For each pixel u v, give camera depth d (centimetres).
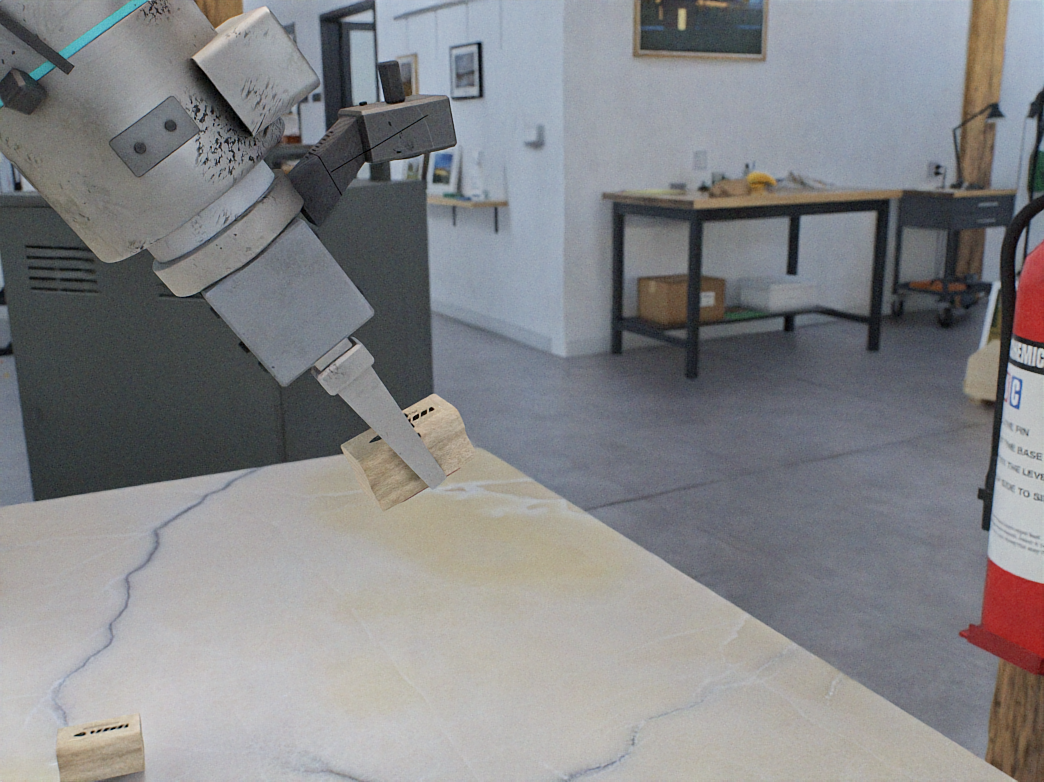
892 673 234.8
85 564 109.8
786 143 613.4
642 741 77.0
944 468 376.0
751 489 356.0
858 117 637.2
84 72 36.9
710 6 563.4
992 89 681.5
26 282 214.8
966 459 386.0
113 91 37.4
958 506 338.1
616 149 556.2
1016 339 94.5
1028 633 96.5
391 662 88.9
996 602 99.3
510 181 596.1
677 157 576.9
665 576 105.5
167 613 98.4
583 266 561.8
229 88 39.2
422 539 115.7
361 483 51.5
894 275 666.7
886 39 634.8
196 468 210.9
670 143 572.6
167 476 214.1
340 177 45.2
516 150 585.1
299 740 77.6
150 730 79.0
